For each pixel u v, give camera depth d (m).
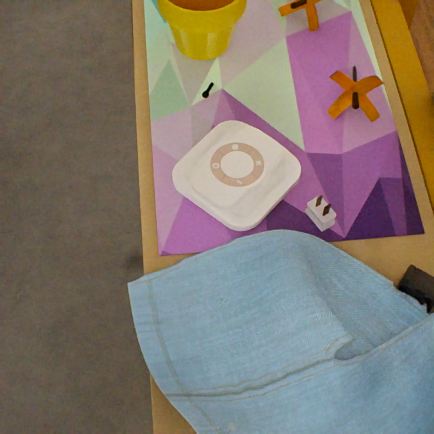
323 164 0.806
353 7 0.930
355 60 0.883
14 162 1.908
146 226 0.768
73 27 2.152
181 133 0.826
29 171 1.894
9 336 1.667
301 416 0.658
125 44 2.115
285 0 0.934
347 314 0.715
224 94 0.855
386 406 0.666
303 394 0.658
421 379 0.666
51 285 1.732
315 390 0.653
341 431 0.655
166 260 0.749
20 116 1.984
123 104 2.003
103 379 1.618
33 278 1.741
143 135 0.826
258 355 0.690
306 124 0.833
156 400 0.676
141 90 0.859
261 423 0.658
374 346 0.698
